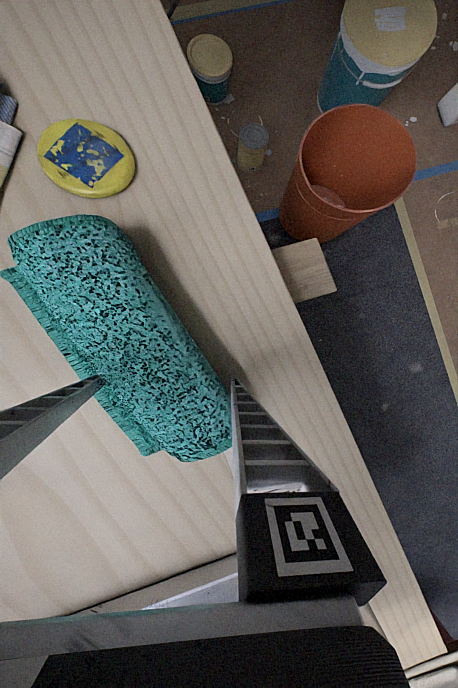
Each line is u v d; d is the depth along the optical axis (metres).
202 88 0.725
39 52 0.125
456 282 0.997
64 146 0.127
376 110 0.572
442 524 1.220
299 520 0.058
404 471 1.133
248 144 0.709
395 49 0.617
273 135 0.817
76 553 0.176
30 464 0.161
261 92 0.791
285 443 0.089
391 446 1.099
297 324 0.167
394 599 0.225
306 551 0.051
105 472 0.168
